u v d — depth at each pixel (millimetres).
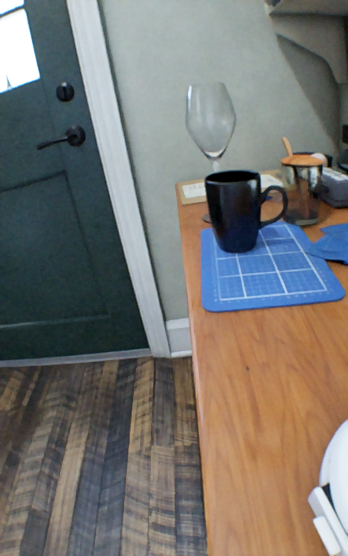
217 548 137
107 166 877
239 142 848
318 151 852
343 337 261
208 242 479
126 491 818
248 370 254
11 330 1264
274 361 256
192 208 645
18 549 654
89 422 1068
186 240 506
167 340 1244
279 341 276
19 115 789
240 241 411
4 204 958
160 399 1120
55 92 760
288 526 140
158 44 693
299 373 239
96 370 1305
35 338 1288
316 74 721
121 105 788
